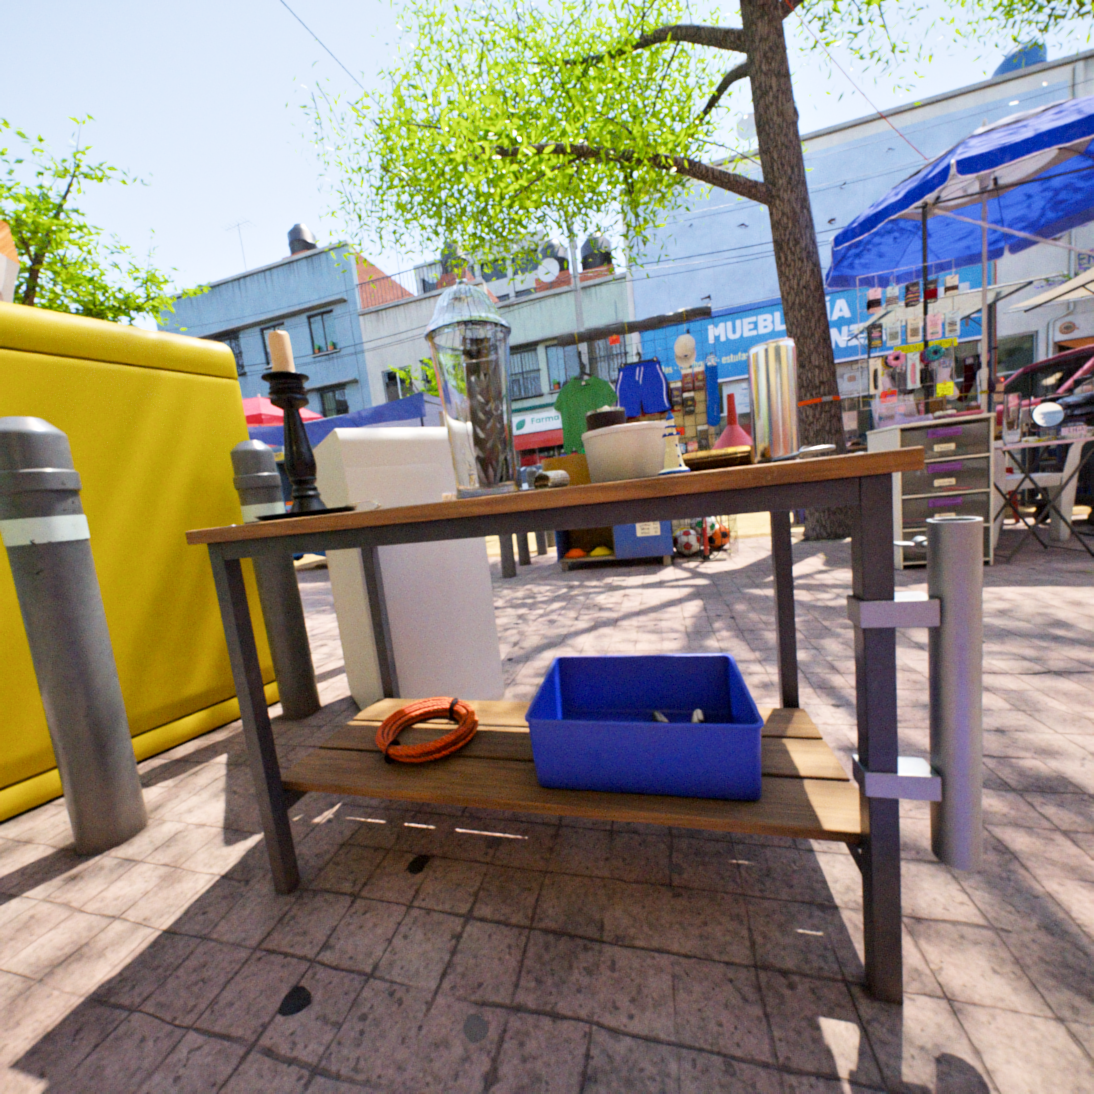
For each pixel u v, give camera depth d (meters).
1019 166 3.237
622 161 3.418
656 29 3.965
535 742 0.699
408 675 1.222
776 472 0.479
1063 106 2.526
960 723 0.472
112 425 1.292
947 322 2.622
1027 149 2.416
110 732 0.961
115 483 1.291
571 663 0.936
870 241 3.740
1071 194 3.242
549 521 0.567
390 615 1.190
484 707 1.011
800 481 0.475
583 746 0.679
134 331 1.351
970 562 0.449
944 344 4.650
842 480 0.475
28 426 0.870
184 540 1.420
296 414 0.739
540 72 4.191
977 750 0.472
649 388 3.911
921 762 0.512
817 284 3.540
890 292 2.662
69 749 0.919
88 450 1.247
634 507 0.536
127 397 1.322
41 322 1.185
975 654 0.460
